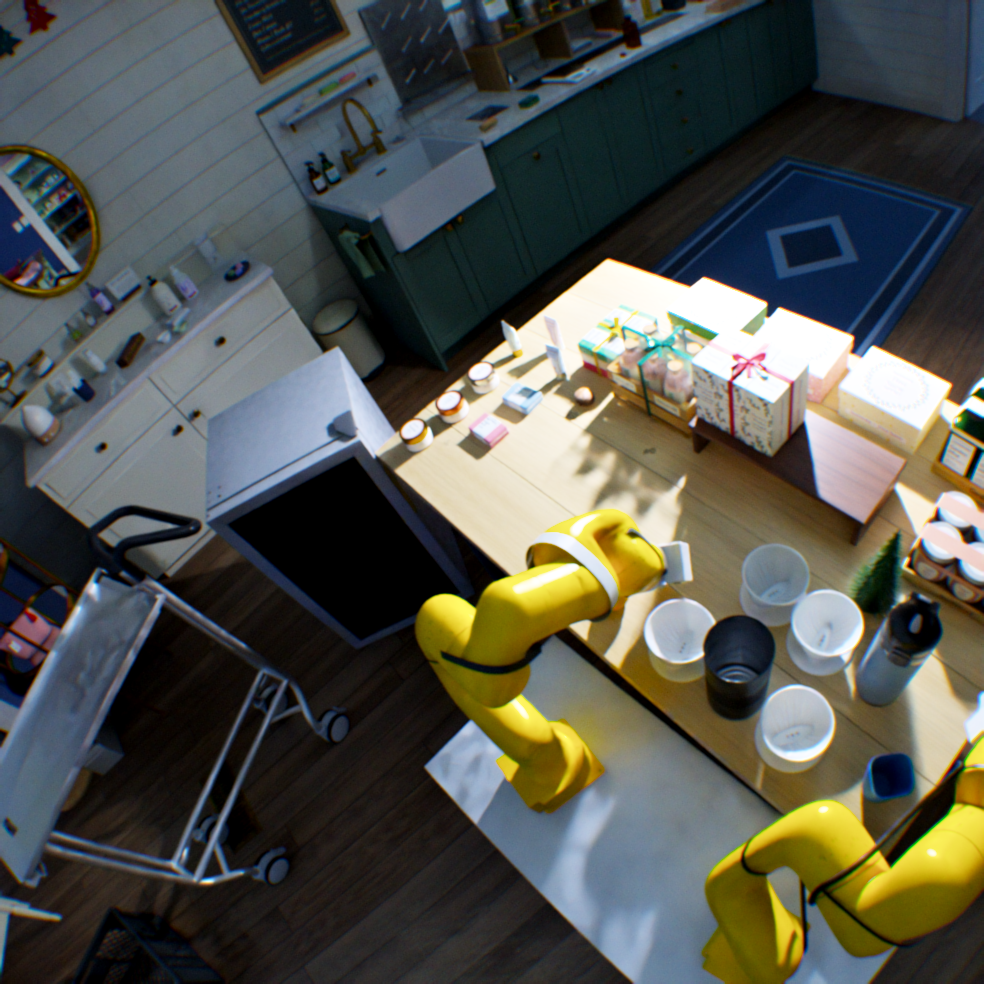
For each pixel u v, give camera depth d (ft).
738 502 3.805
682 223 10.124
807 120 11.251
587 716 3.588
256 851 6.011
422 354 9.965
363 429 5.268
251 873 5.364
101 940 5.069
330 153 8.497
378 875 5.509
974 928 3.478
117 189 6.915
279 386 5.876
